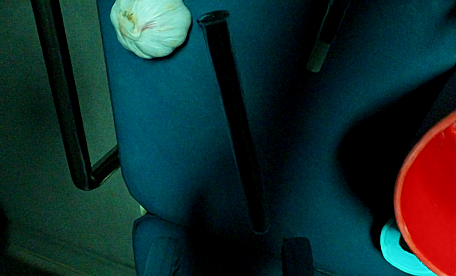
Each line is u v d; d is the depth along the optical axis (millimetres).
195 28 313
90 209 1859
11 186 2011
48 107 1631
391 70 274
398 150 300
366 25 266
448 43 254
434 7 247
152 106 367
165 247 191
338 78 291
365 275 374
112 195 1751
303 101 309
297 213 366
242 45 306
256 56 306
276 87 312
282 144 335
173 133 373
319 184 341
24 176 1927
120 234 1867
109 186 1729
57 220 2005
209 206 402
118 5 287
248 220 392
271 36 294
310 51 289
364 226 346
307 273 175
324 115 309
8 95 1686
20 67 1579
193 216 418
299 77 301
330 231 363
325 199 346
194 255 451
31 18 1438
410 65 268
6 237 2110
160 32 283
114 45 351
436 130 181
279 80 308
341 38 276
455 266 221
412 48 263
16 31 1495
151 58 310
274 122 328
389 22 260
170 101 357
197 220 419
